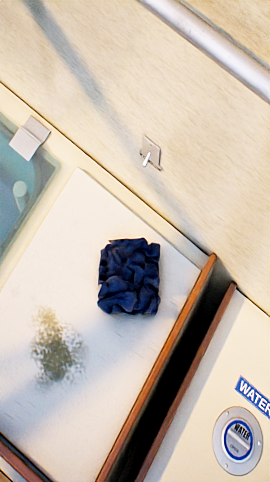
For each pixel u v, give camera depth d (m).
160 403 1.785
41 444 1.152
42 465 1.142
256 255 1.157
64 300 1.233
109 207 1.298
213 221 1.175
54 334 1.211
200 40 0.731
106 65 1.032
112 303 1.208
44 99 1.290
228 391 1.258
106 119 1.169
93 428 1.167
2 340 1.201
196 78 0.894
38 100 1.313
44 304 1.228
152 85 0.983
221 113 0.914
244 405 1.253
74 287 1.243
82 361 1.202
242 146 0.939
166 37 0.873
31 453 1.146
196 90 0.915
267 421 1.247
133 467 1.974
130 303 1.199
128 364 1.207
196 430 1.231
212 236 1.223
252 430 1.231
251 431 1.229
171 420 1.213
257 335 1.296
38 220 1.290
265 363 1.281
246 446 1.209
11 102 1.364
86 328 1.221
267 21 0.726
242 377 1.267
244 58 0.723
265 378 1.272
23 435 1.154
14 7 1.099
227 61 0.725
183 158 1.082
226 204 1.096
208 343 1.262
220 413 1.244
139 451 1.892
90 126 1.236
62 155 1.336
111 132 1.194
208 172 1.059
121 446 1.146
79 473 1.143
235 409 1.245
